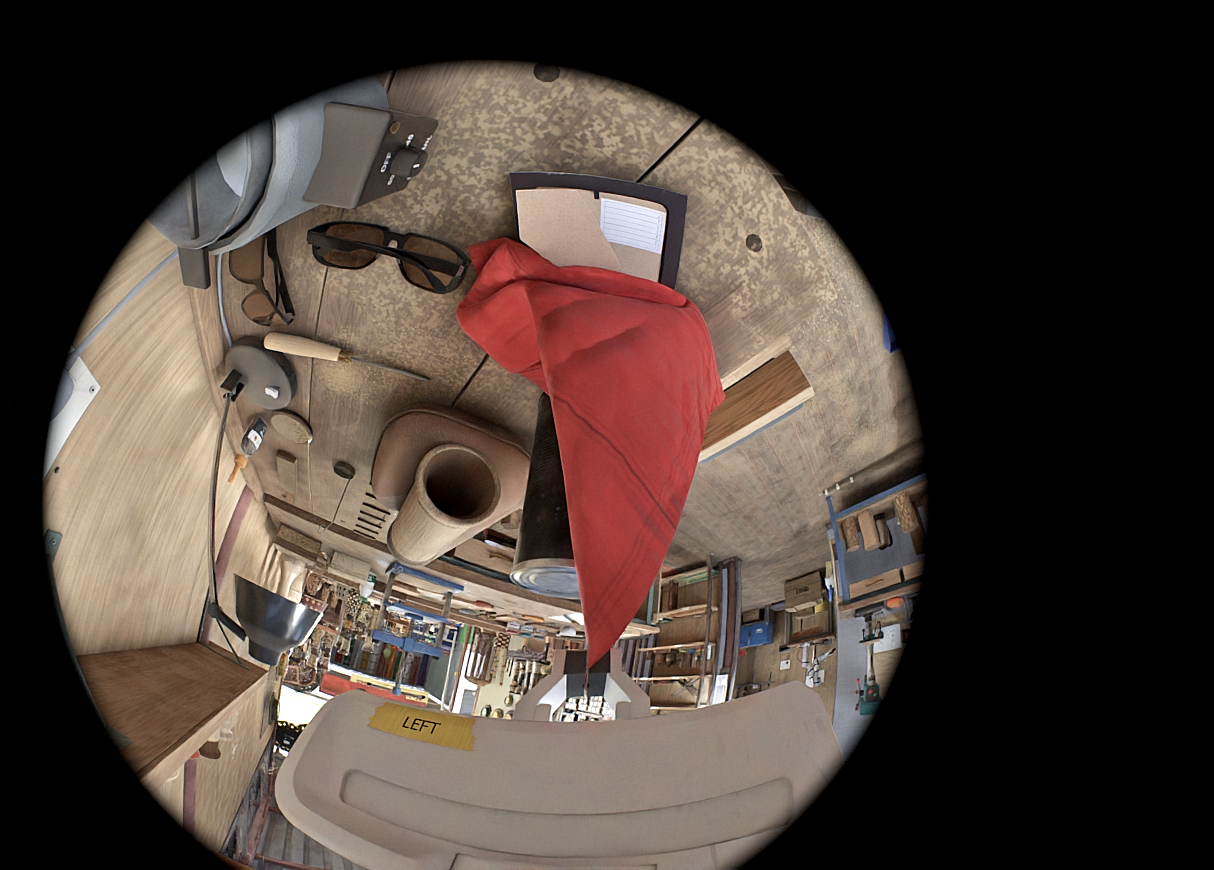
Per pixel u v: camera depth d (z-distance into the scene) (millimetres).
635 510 145
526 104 82
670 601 2638
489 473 405
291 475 666
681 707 1922
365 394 412
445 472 438
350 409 446
